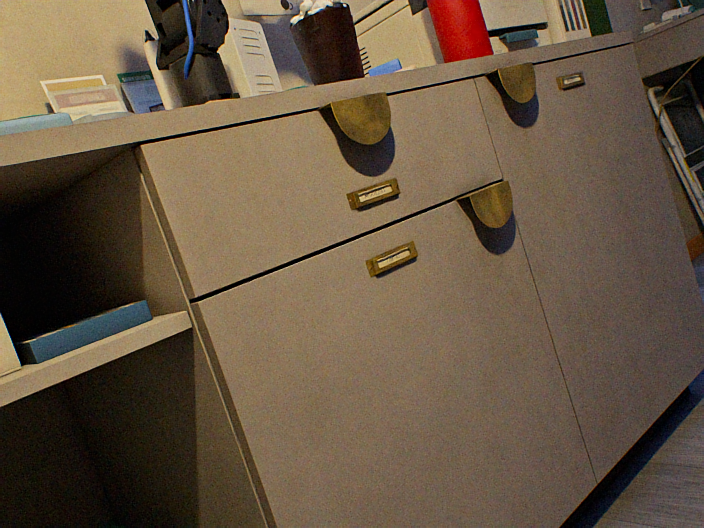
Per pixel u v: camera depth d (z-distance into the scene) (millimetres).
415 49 1209
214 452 732
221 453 721
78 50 1136
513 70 1031
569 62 1195
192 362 704
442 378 876
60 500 1005
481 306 948
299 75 1443
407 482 811
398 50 1236
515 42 1231
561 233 1108
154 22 784
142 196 669
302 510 708
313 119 790
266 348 705
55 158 597
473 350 924
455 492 862
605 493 1200
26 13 1090
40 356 632
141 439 873
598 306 1152
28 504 977
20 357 673
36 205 850
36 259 943
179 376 737
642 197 1309
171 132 665
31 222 911
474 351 925
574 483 1035
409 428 825
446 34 1064
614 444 1124
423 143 913
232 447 698
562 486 1014
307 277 753
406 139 892
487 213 943
